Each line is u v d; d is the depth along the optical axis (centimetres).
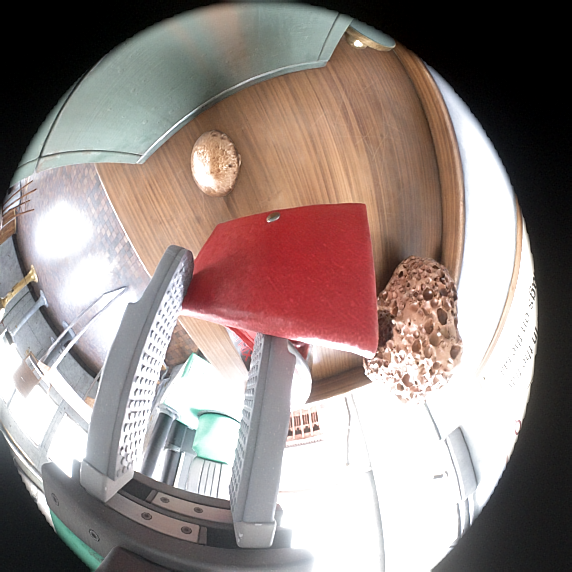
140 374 5.1
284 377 6.0
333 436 103.4
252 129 9.8
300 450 106.8
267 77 6.7
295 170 11.6
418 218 11.8
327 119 8.7
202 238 15.2
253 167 11.7
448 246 11.2
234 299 6.7
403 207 11.7
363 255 5.2
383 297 15.0
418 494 42.2
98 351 188.9
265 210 13.7
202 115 8.9
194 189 12.7
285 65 5.5
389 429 81.7
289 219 7.9
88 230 94.0
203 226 14.6
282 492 88.3
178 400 41.4
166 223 14.3
